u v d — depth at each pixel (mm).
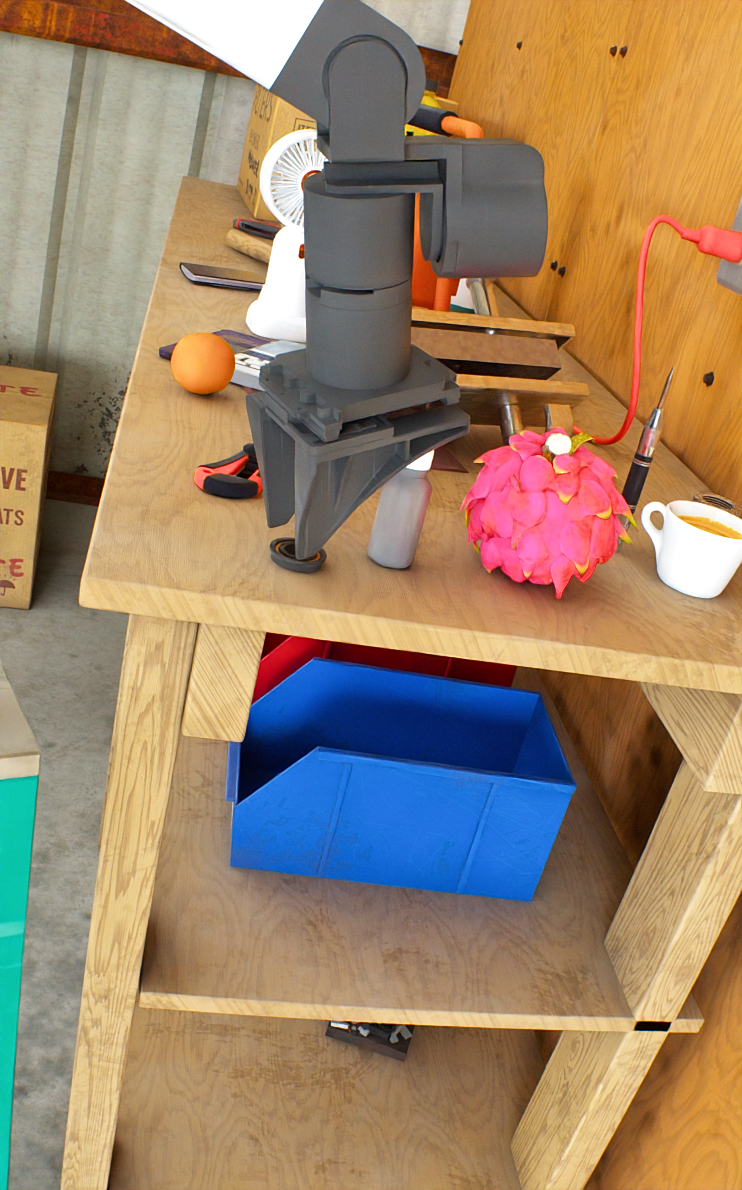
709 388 1058
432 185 539
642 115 1304
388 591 655
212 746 1060
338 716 1018
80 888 1646
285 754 1032
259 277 1337
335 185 534
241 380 949
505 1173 1014
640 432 1132
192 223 1668
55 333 2753
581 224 1465
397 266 557
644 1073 888
